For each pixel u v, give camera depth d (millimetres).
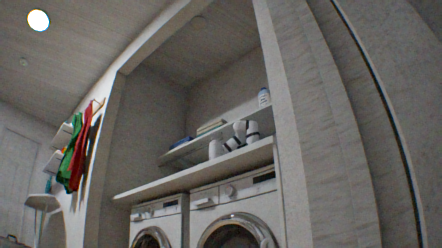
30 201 2050
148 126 2447
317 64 366
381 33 269
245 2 2067
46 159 3416
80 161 1823
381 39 267
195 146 2152
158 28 1915
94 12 2013
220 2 2065
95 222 1629
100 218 1720
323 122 339
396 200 231
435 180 175
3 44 2053
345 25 366
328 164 311
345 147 291
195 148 2184
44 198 1827
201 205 1294
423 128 201
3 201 2550
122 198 1744
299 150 679
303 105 373
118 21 2154
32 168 3159
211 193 1280
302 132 357
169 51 2560
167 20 1848
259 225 986
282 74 825
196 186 1472
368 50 275
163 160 2392
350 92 324
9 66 2386
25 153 3132
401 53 243
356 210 251
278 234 949
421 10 247
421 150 195
